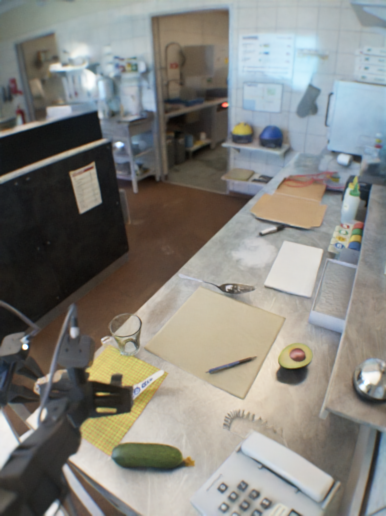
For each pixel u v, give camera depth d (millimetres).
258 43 2683
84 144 1970
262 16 2540
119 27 3308
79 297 2267
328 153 2294
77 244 2090
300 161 2109
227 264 1106
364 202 1463
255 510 436
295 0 2322
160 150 3994
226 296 960
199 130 5525
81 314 2135
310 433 594
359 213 1429
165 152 4099
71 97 4202
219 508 450
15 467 260
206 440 594
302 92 2755
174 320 879
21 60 4521
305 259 1100
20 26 4045
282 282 996
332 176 1759
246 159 3442
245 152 3403
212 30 5528
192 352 783
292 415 632
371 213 1072
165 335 833
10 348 485
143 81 3549
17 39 4218
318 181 1731
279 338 817
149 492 507
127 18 3194
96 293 2324
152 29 3143
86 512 1104
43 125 1660
